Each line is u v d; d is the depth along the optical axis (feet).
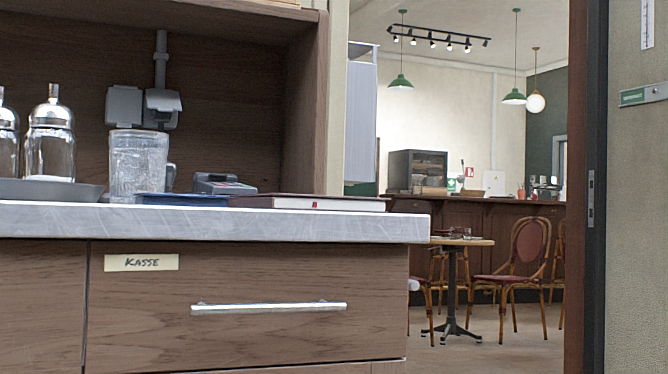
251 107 4.634
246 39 4.555
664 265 6.752
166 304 2.621
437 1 23.083
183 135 4.449
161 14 4.033
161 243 2.620
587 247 7.608
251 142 4.627
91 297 2.516
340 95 5.224
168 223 2.569
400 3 21.189
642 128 7.090
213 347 2.686
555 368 13.230
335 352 2.887
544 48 28.909
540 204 23.358
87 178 4.211
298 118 4.383
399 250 3.021
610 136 7.502
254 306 2.618
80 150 4.201
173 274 2.634
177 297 2.638
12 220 2.362
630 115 7.250
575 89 8.055
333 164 5.184
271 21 4.108
